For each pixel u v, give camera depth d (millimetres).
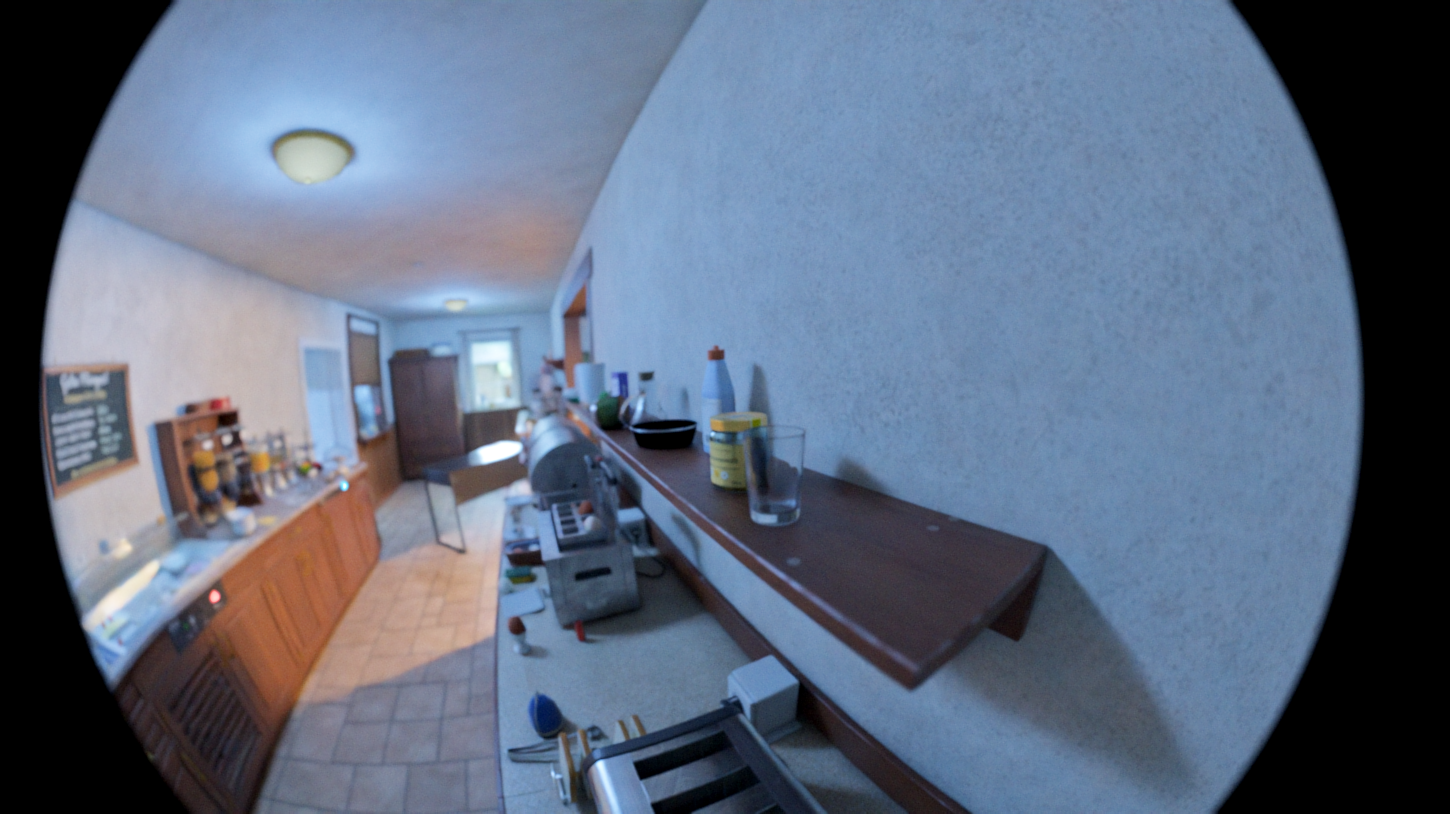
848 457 526
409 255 2370
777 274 634
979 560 277
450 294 3916
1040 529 281
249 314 1689
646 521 1495
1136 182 166
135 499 553
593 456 1491
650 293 1248
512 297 4627
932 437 399
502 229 2253
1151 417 187
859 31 374
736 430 500
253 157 725
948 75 292
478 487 3207
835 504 448
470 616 2125
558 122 1213
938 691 372
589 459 1096
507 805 393
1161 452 179
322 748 826
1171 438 171
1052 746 217
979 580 249
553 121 1201
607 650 843
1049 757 215
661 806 317
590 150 1462
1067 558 253
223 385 1412
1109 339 217
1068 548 253
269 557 1197
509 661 771
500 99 1002
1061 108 203
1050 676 245
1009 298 299
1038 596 275
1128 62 127
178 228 757
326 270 2184
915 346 410
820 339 558
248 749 484
